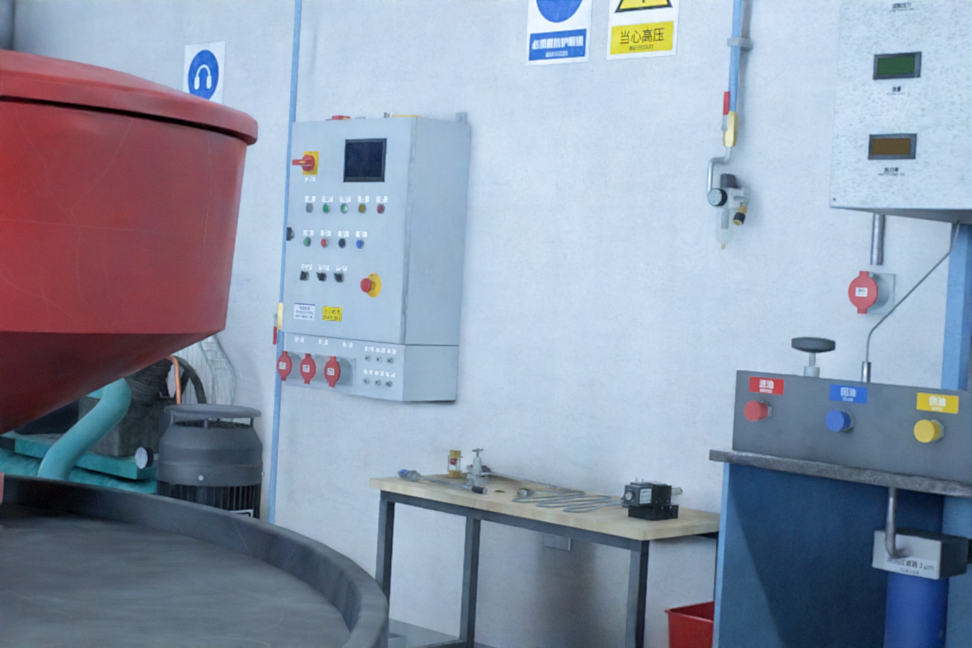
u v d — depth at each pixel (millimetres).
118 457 4797
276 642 479
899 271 3474
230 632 489
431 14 4514
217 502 3012
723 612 2816
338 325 4424
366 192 4355
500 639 4276
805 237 3642
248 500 3049
